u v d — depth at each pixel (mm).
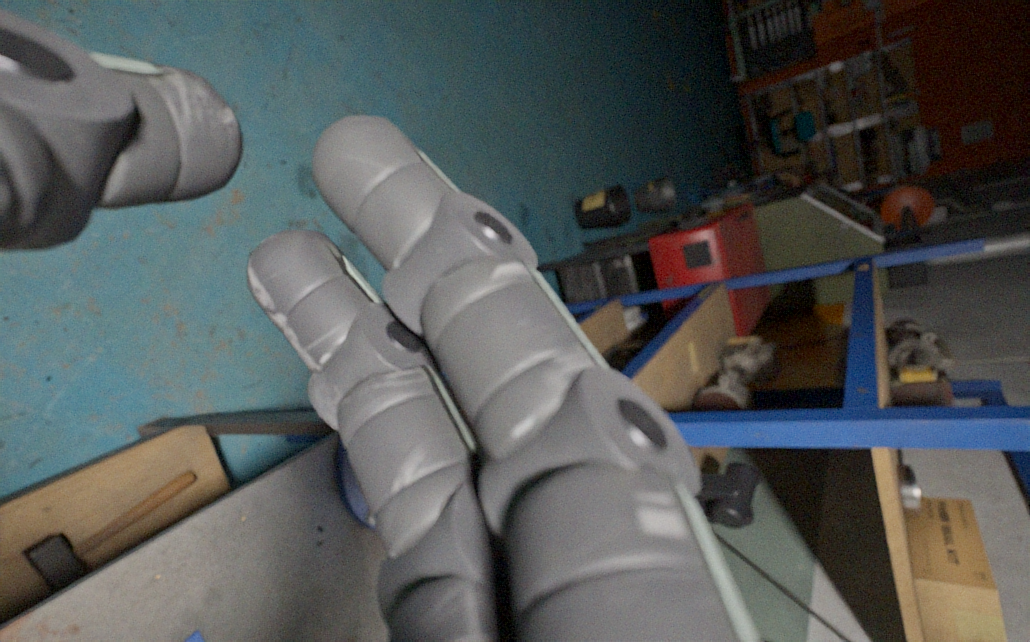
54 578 909
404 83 2084
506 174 2580
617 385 62
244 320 1459
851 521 1237
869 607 1008
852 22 6653
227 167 78
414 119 2105
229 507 515
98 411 1174
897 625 959
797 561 1163
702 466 1429
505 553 65
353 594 612
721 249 2042
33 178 51
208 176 75
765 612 1057
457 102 2340
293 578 557
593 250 2750
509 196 2577
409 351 83
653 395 1214
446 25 2345
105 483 1013
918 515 867
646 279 3183
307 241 88
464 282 67
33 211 53
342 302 84
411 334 86
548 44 3102
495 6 2689
